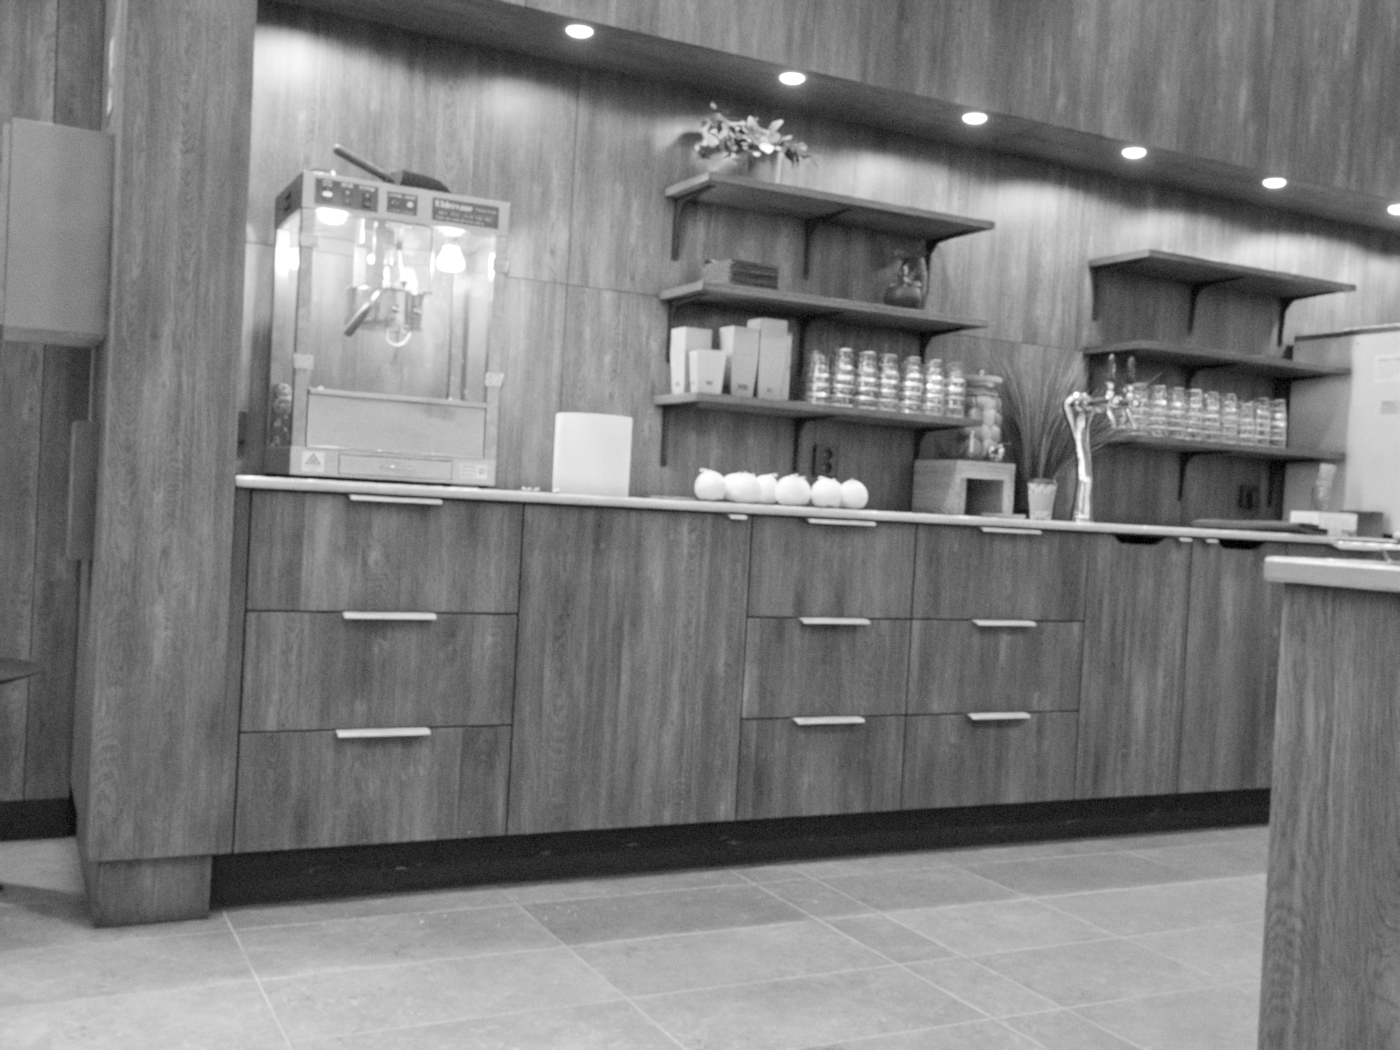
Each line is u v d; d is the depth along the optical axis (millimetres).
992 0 4147
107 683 2735
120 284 2715
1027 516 4600
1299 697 1121
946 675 3709
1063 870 3638
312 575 2937
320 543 2942
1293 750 1124
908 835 3747
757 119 4213
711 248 4161
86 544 2993
